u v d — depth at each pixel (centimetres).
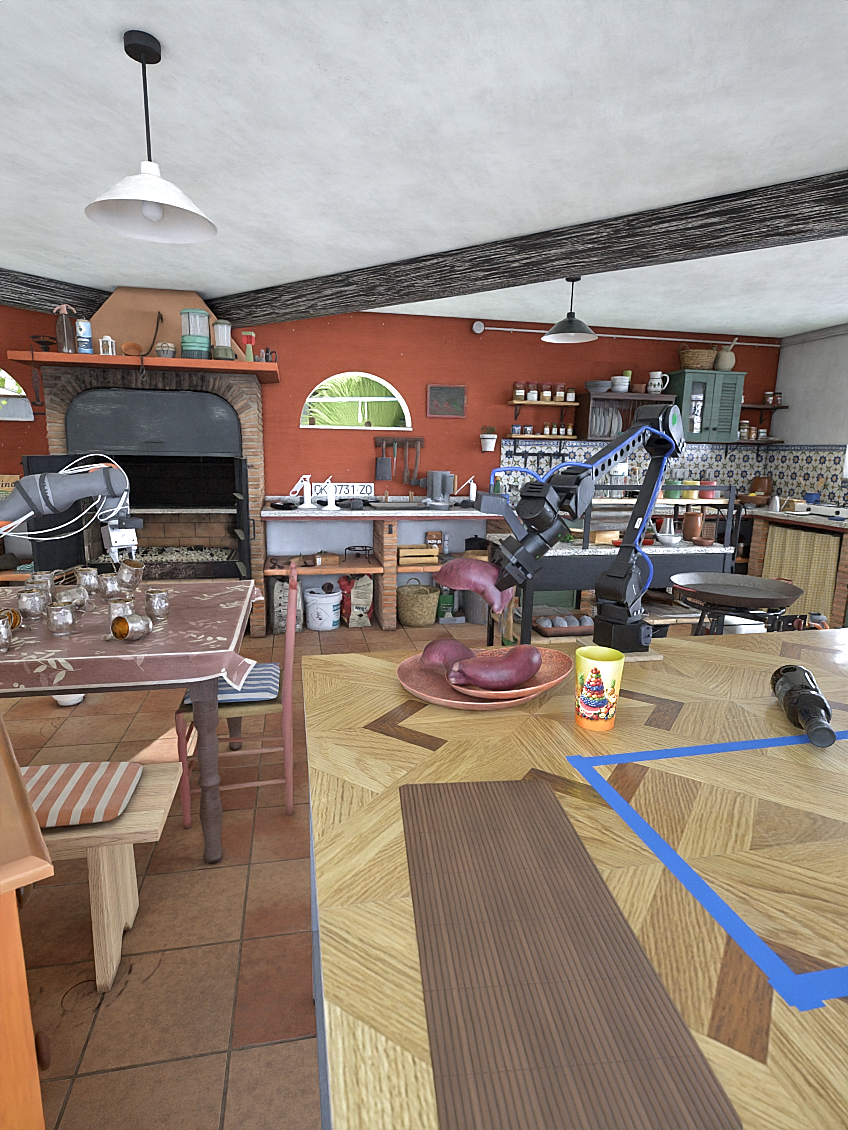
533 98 183.4
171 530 464.4
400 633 457.6
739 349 539.7
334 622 464.1
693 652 144.1
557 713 109.0
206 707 188.9
